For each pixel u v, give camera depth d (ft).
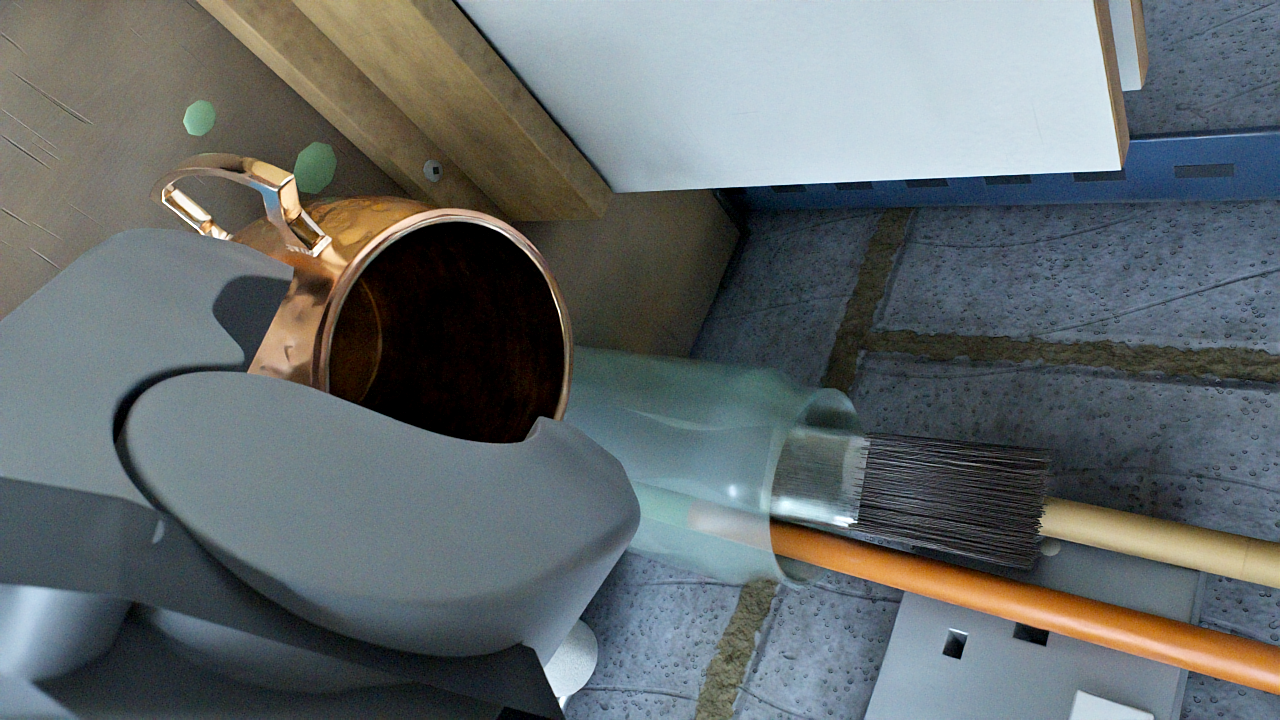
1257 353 0.989
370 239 0.630
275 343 0.639
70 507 0.224
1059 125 0.630
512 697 0.319
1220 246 1.077
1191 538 0.792
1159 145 1.052
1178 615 0.802
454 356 0.944
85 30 0.722
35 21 0.693
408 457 0.363
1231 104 1.168
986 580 0.865
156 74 0.769
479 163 0.962
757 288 1.488
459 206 1.002
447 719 0.300
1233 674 0.732
